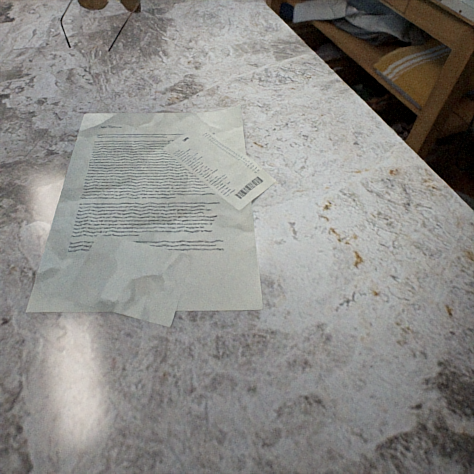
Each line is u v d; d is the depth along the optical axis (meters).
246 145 0.521
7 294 0.383
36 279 0.393
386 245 0.420
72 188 0.471
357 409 0.319
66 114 0.563
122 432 0.308
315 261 0.407
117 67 0.641
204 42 0.693
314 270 0.401
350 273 0.398
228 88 0.604
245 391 0.327
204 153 0.509
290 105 0.576
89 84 0.611
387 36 1.480
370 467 0.294
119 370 0.338
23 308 0.374
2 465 0.294
